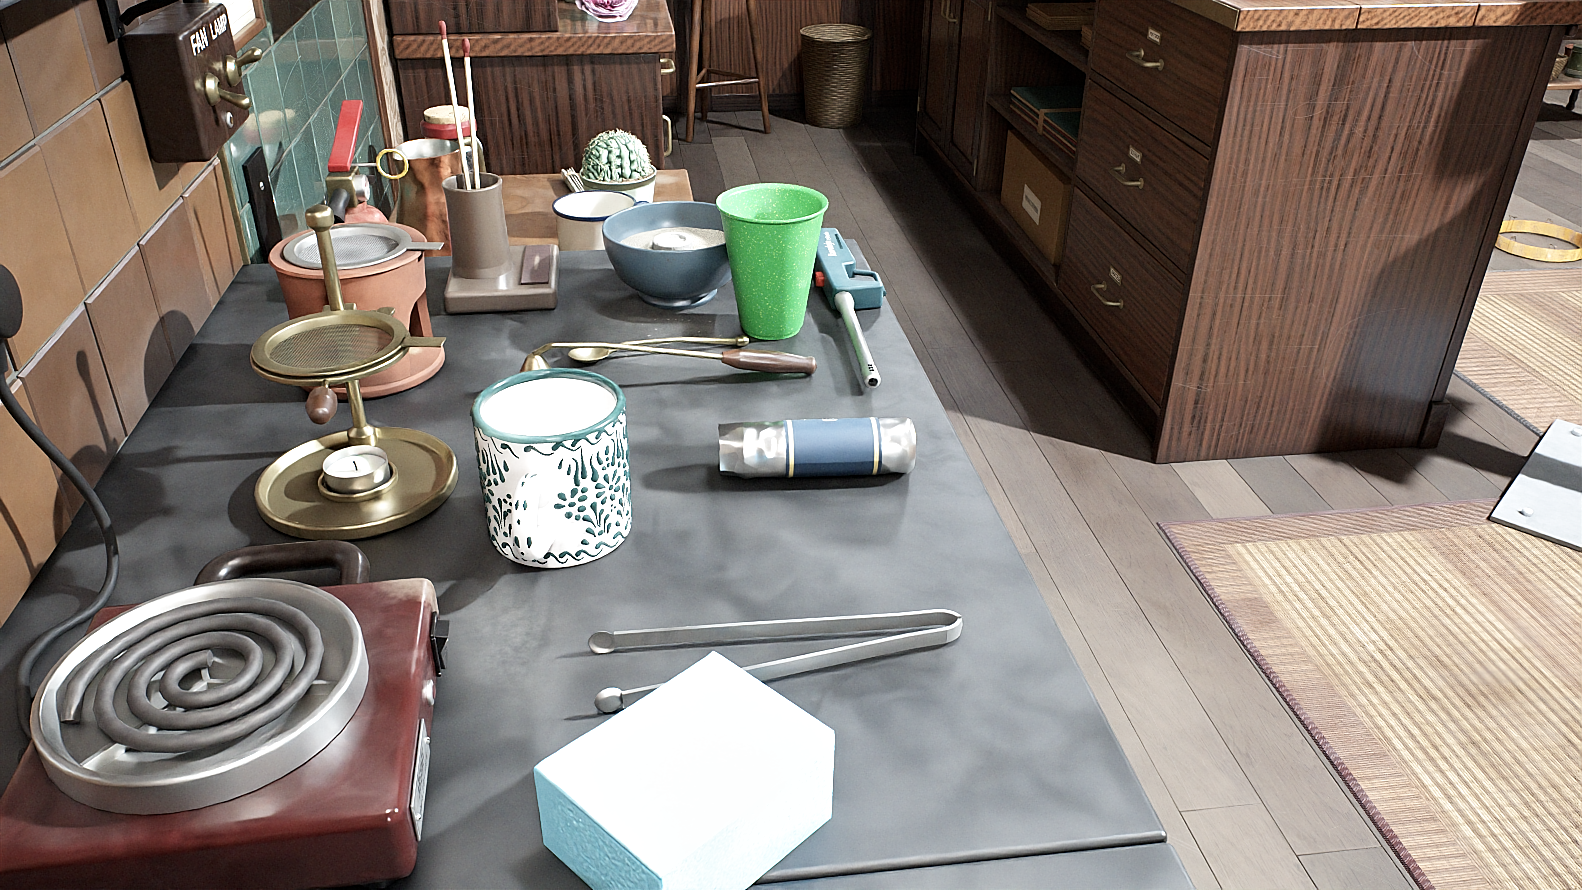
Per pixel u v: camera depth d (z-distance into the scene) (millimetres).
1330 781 1739
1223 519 2316
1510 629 2033
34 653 599
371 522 692
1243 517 2323
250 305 983
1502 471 2486
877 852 503
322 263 716
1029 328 3079
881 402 845
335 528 687
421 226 1397
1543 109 4970
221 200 999
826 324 958
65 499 699
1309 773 1752
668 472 763
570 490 649
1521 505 2342
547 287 970
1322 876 1592
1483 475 2472
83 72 755
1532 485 2406
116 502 729
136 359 809
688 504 731
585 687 589
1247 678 1930
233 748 476
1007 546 695
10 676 593
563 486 646
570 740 558
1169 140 2346
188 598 543
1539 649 1988
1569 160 4358
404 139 1978
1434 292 2377
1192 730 1828
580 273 1046
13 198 655
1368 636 2014
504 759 547
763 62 4783
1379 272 2337
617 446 661
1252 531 2281
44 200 691
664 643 613
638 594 653
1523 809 1688
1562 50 5939
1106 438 2594
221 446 787
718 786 472
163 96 829
